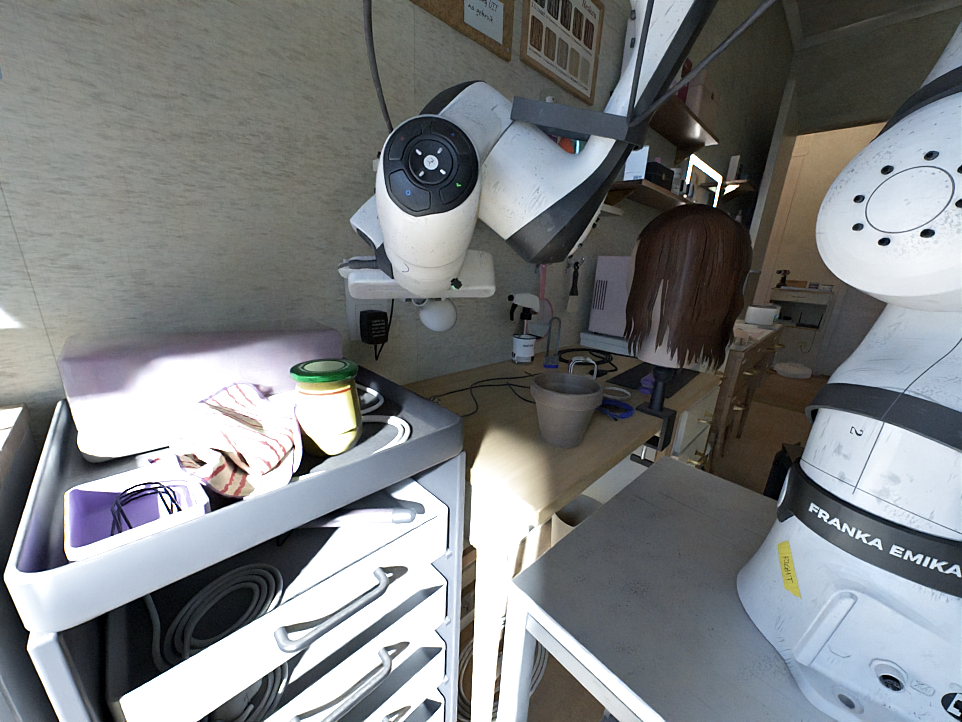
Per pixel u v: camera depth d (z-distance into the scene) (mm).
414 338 811
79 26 395
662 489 499
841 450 262
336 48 571
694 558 382
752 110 2166
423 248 297
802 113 2542
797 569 287
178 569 254
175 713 287
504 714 389
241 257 548
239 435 359
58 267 425
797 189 3787
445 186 256
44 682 222
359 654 416
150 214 468
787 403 3020
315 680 441
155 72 442
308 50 546
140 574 239
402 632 461
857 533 251
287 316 614
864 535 248
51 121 397
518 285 1022
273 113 534
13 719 255
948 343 247
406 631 466
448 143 254
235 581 422
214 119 490
